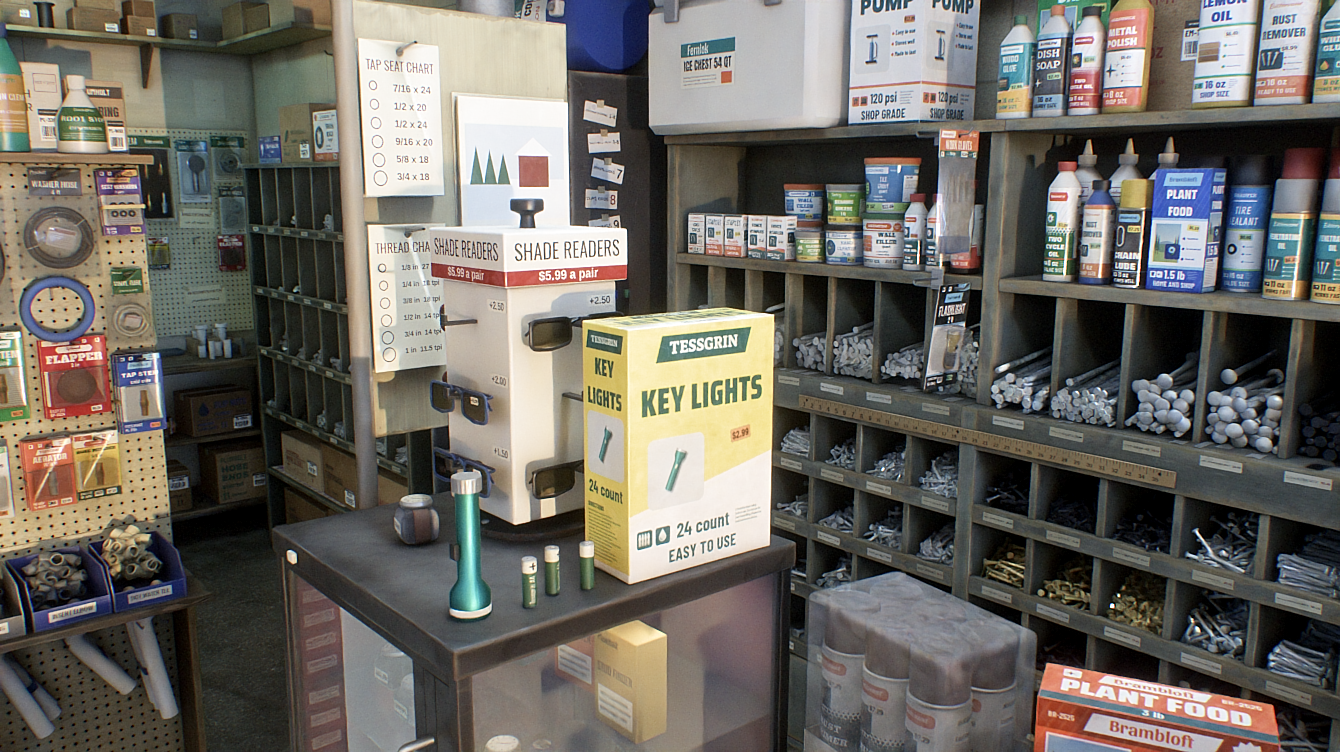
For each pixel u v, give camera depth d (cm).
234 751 335.8
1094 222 201.6
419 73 148.1
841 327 256.3
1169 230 191.0
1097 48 196.8
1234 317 192.1
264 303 505.9
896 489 237.6
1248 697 184.7
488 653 96.5
